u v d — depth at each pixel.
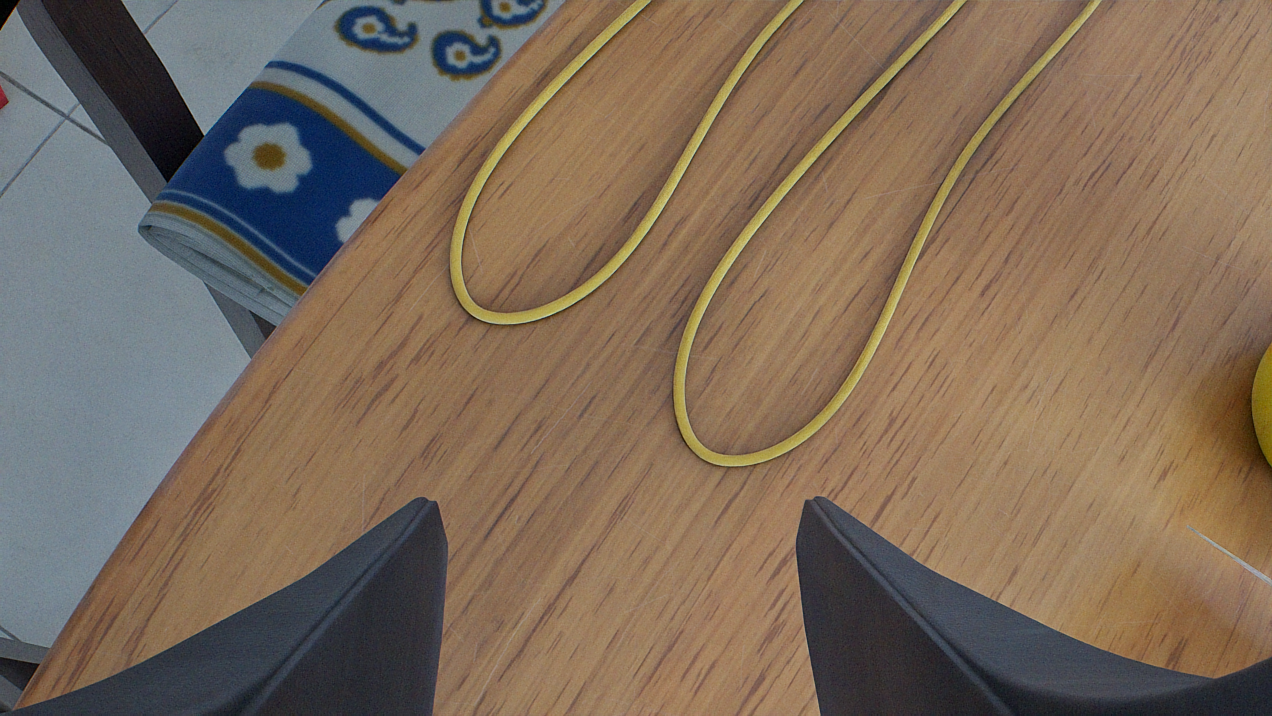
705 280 0.288
